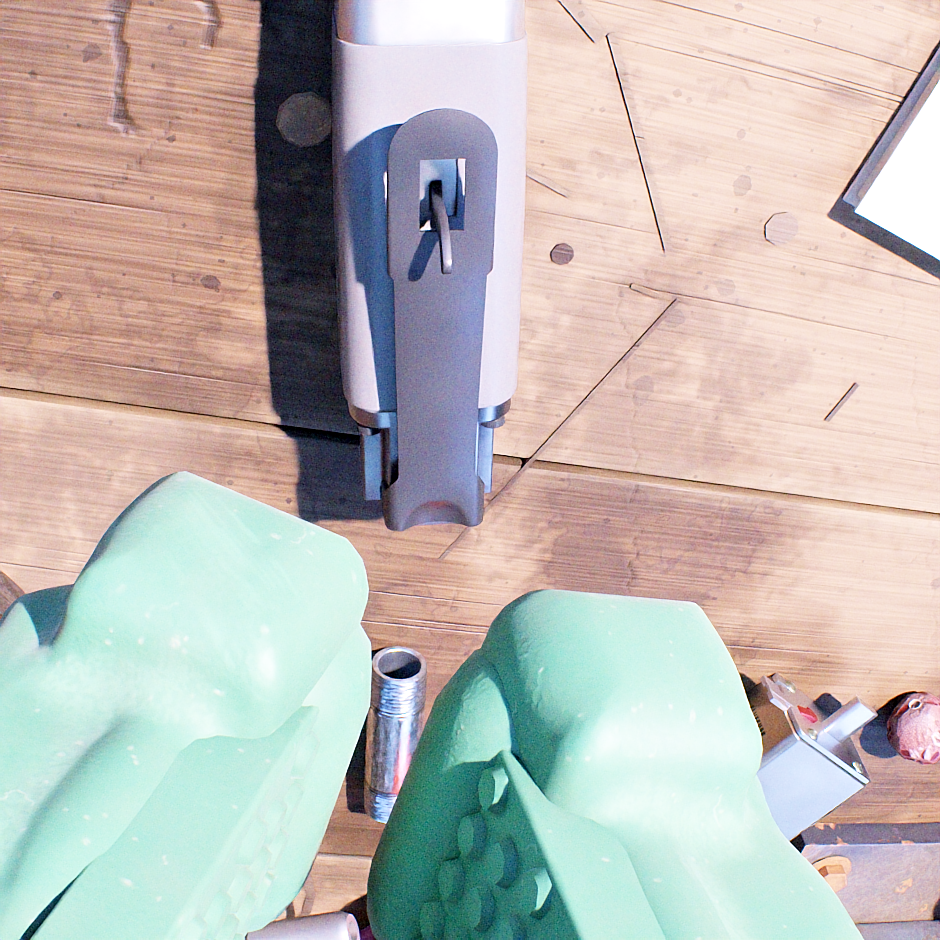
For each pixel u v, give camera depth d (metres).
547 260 0.324
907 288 0.342
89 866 0.058
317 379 0.333
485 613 0.383
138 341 0.320
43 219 0.299
